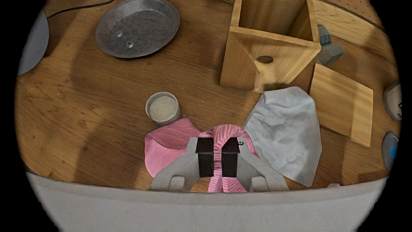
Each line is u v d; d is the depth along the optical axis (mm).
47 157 327
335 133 361
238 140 96
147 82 398
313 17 258
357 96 385
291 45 241
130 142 347
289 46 244
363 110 371
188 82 401
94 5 489
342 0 366
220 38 452
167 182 68
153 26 463
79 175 318
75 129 353
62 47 437
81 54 427
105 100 380
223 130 96
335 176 328
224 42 447
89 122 360
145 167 329
